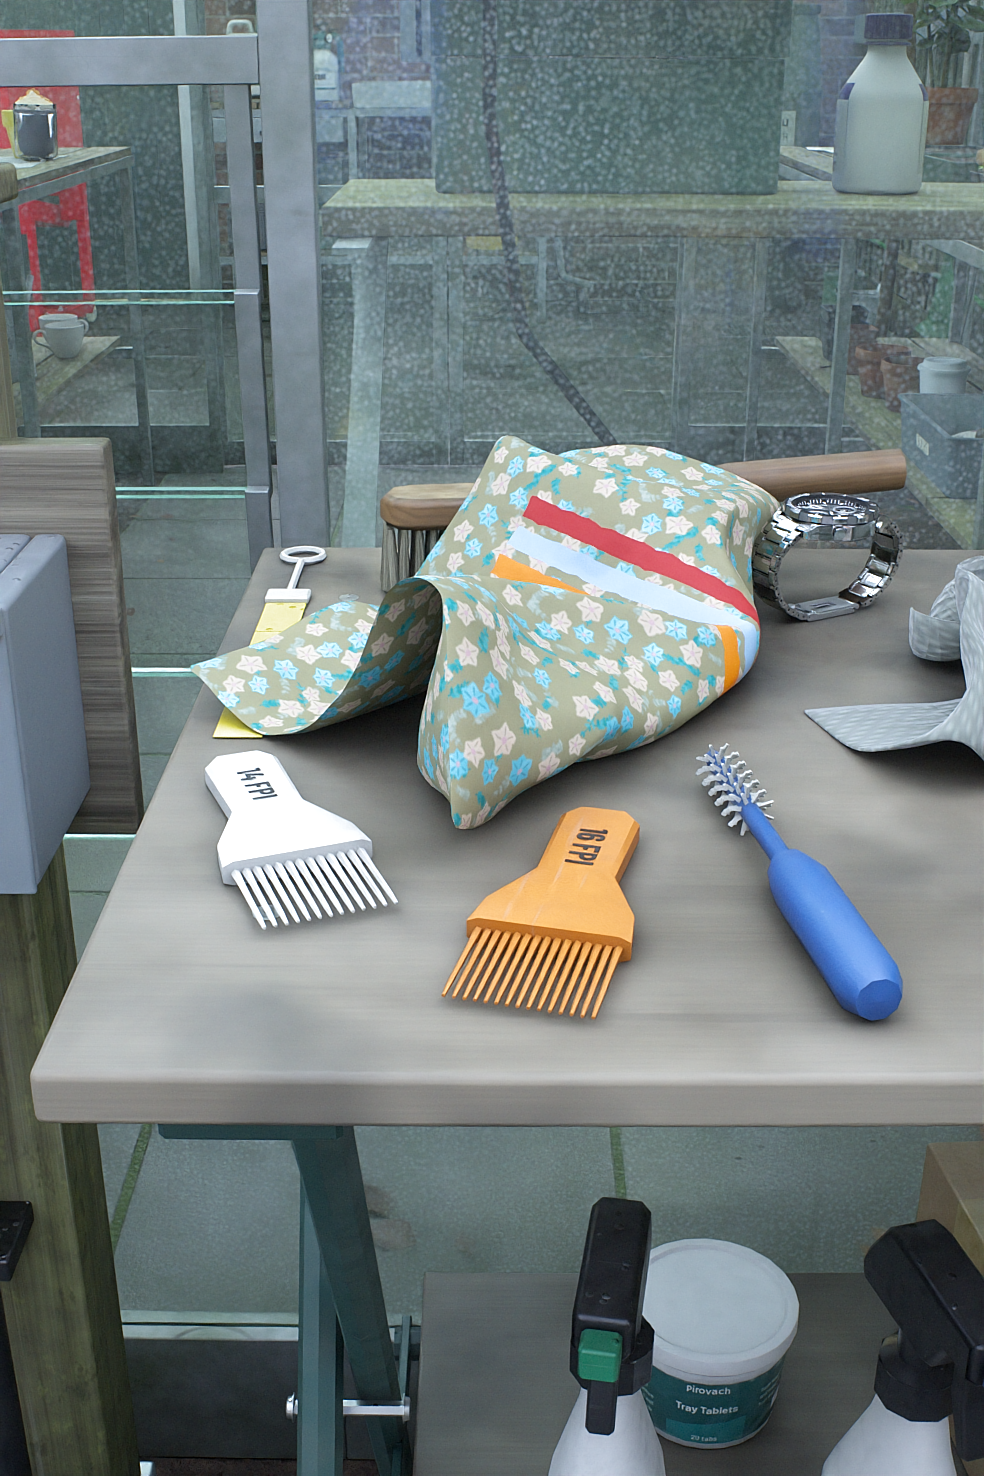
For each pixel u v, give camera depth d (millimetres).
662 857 559
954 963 495
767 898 532
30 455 739
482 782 555
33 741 700
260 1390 1228
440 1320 987
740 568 748
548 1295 1007
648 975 489
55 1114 447
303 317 914
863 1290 1009
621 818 567
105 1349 1009
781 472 822
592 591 721
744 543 748
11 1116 907
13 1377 931
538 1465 884
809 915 491
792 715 676
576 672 610
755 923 517
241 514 3758
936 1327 634
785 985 483
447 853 562
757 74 1000
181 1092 444
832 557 882
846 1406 922
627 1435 689
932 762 632
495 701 561
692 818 587
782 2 983
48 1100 445
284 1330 1216
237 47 857
